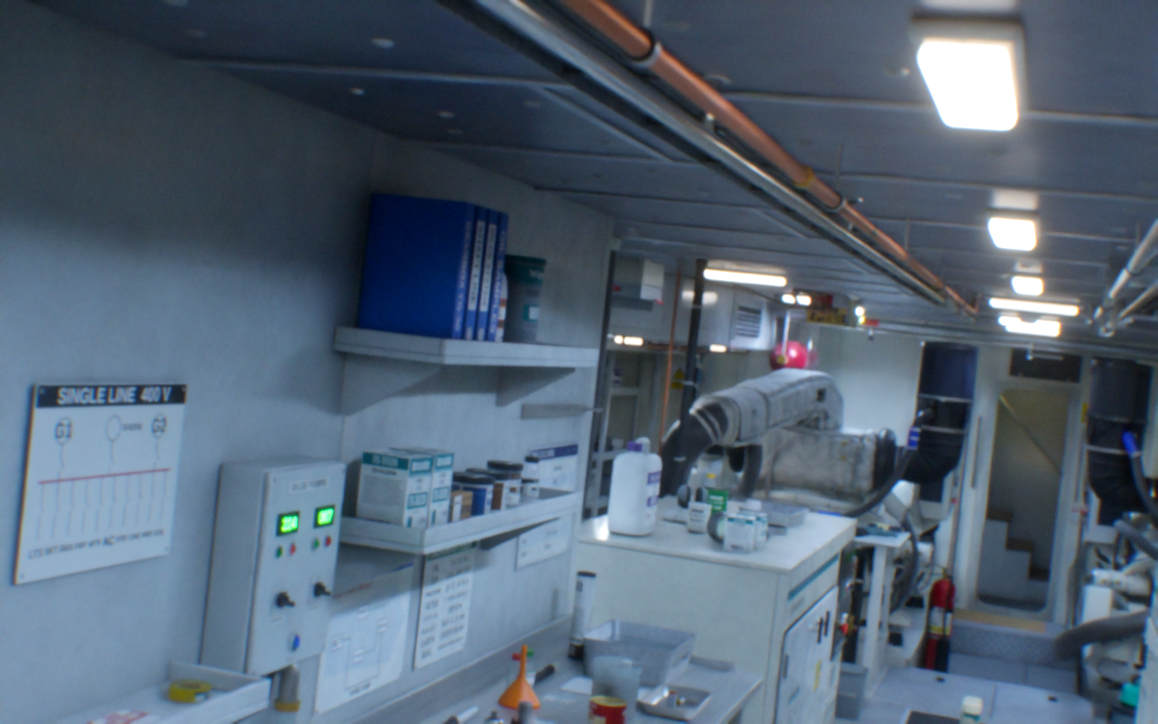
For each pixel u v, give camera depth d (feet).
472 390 11.480
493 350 9.709
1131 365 28.701
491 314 9.799
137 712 7.137
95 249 6.837
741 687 13.372
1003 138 6.947
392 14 5.619
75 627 7.012
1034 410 41.986
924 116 6.578
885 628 29.589
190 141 7.469
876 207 10.810
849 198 10.226
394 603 10.466
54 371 6.655
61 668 6.945
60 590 6.872
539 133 8.716
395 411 10.172
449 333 9.205
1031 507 41.973
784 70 5.859
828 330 38.857
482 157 10.422
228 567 8.044
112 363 7.057
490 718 11.160
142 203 7.143
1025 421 42.051
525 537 13.016
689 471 27.977
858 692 24.873
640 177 10.571
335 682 9.703
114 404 7.050
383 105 8.253
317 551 8.606
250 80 7.853
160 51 7.144
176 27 6.456
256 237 8.179
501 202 11.620
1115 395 28.795
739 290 30.471
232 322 8.040
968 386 29.810
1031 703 27.743
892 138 7.341
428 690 11.153
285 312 8.577
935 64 4.741
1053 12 4.440
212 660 8.064
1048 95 5.760
